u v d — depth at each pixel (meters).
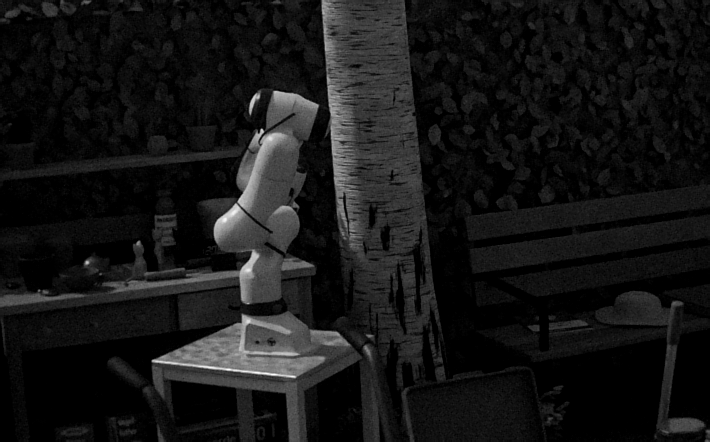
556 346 4.907
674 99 5.799
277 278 3.904
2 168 4.483
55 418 4.544
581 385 5.867
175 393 4.970
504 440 2.776
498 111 5.457
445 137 5.328
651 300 5.153
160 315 4.238
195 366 3.792
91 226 4.625
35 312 4.068
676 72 5.807
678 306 2.844
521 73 5.487
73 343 4.126
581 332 5.088
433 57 5.248
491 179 5.394
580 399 5.680
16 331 4.037
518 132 5.504
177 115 4.898
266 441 4.565
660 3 5.718
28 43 4.630
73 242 4.475
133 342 4.901
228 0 4.873
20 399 4.057
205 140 4.676
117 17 4.736
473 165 5.430
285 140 3.754
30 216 4.676
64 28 4.656
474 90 5.349
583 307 5.710
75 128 4.747
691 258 5.551
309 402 4.469
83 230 4.614
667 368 2.891
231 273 4.346
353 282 4.640
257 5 5.001
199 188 4.935
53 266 4.211
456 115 5.315
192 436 4.433
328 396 5.250
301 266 4.413
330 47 4.533
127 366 2.241
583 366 5.689
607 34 5.643
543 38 5.516
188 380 3.810
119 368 2.240
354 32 4.467
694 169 5.891
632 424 5.403
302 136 3.812
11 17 4.547
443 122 5.293
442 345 4.763
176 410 4.636
